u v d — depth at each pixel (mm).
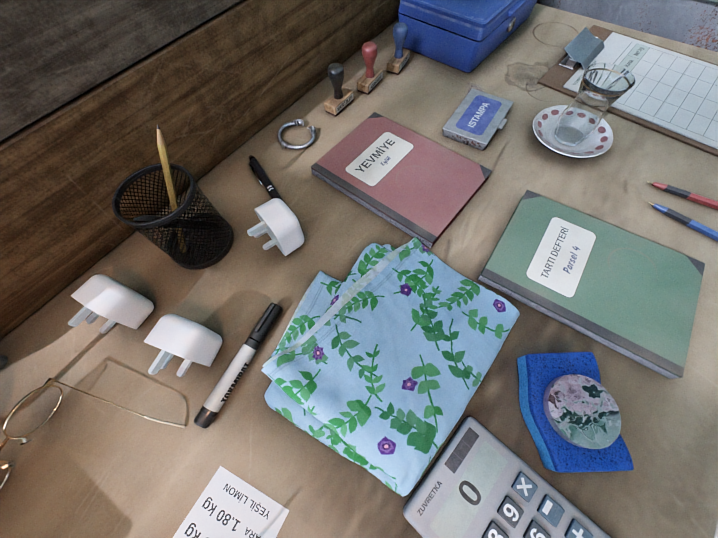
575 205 394
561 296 324
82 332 340
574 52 511
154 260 379
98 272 374
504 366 308
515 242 356
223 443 286
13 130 261
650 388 294
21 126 263
